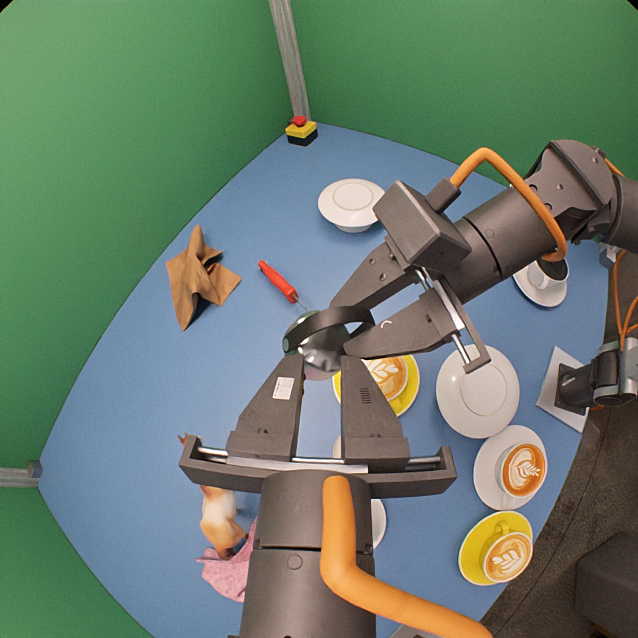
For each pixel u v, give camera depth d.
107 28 0.219
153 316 0.595
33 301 0.391
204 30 0.368
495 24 0.278
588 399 0.345
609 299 0.727
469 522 0.373
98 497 0.448
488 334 0.490
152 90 0.388
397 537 0.383
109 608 0.310
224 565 0.382
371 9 0.378
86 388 0.551
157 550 0.401
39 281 0.389
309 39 0.522
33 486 0.446
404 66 0.490
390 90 0.575
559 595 0.640
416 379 0.461
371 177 0.670
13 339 0.367
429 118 0.592
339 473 0.118
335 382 0.476
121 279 0.587
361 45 0.485
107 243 0.507
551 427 0.406
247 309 0.569
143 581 0.371
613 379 0.282
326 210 0.565
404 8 0.344
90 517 0.430
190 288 0.501
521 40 0.276
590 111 0.299
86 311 0.529
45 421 0.496
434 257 0.132
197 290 0.499
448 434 0.437
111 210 0.476
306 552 0.086
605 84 0.226
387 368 0.431
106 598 0.331
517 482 0.335
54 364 0.488
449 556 0.355
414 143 0.693
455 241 0.127
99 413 0.523
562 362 0.438
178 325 0.577
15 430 0.408
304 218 0.640
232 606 0.351
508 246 0.158
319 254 0.597
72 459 0.486
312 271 0.583
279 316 0.555
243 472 0.129
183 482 0.454
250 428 0.152
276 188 0.692
